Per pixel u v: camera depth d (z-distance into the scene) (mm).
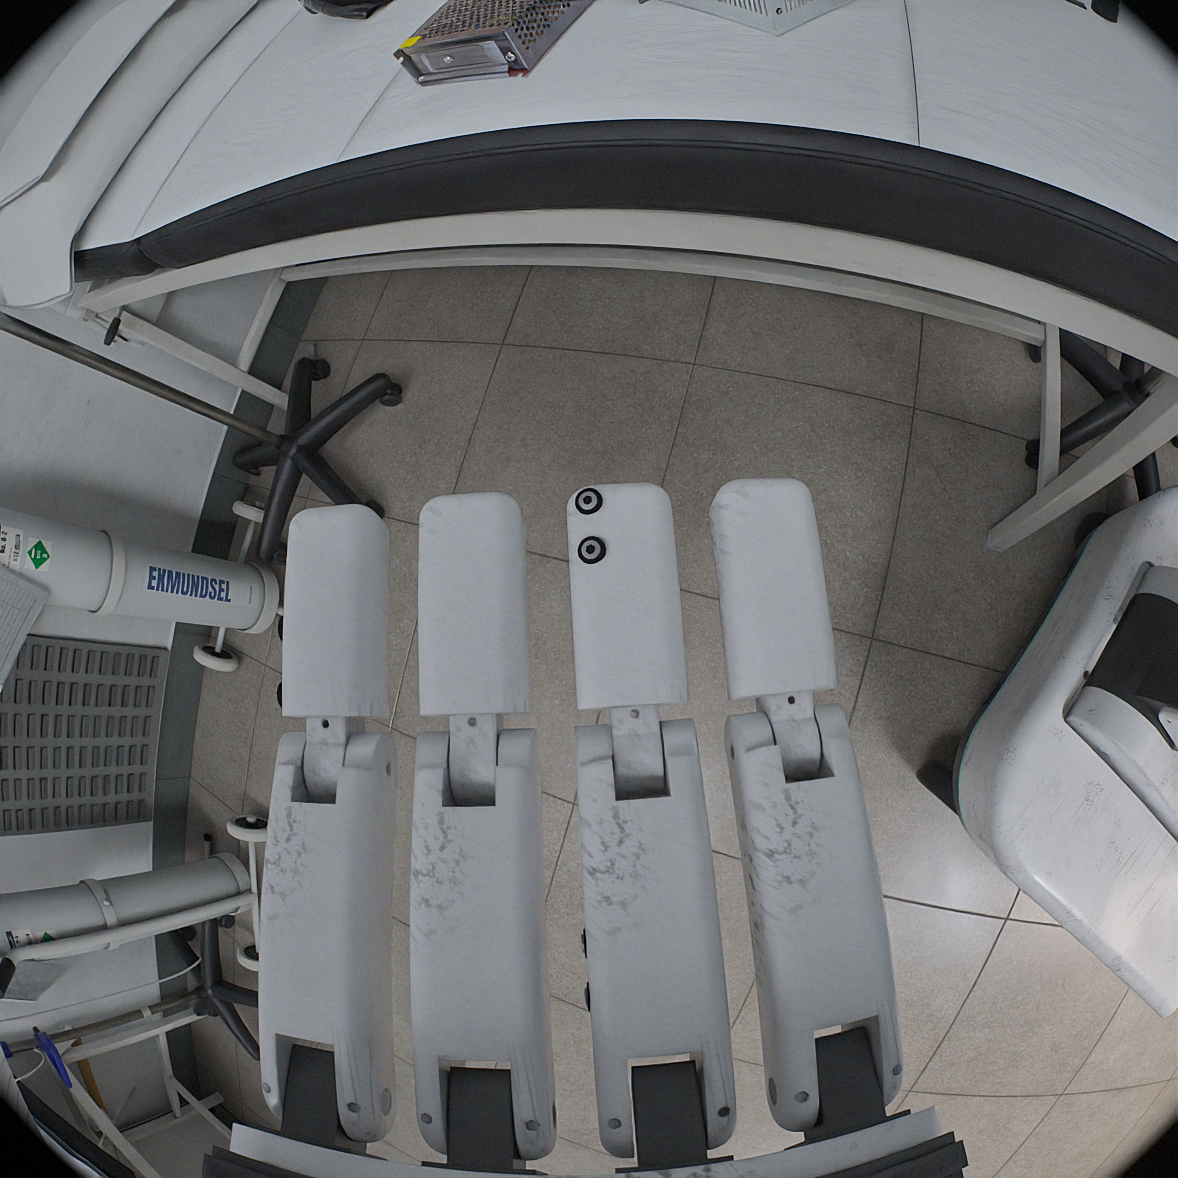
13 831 769
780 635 75
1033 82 191
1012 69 196
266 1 493
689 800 67
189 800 1318
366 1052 50
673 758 70
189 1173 823
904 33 219
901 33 220
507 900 61
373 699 75
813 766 73
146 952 1151
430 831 65
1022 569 825
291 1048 51
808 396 969
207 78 480
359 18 384
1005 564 836
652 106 260
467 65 297
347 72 369
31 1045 512
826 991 53
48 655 870
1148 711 385
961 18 207
